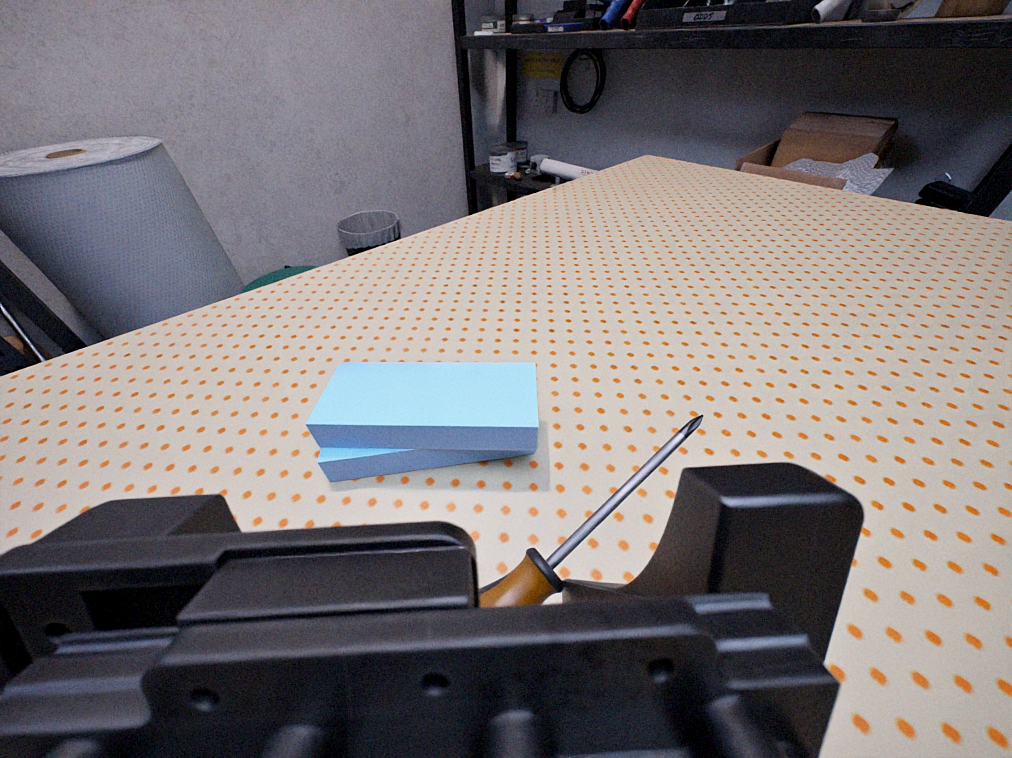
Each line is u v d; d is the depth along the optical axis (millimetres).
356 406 248
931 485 245
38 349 1066
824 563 53
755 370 330
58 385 354
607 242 531
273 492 261
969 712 167
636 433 286
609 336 374
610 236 545
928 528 225
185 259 1095
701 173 741
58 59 1048
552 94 1723
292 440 294
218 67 1261
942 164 1021
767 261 472
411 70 1656
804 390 311
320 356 370
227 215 1478
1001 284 413
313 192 1639
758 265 465
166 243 1042
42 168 855
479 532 235
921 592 201
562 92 1679
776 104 1207
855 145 948
